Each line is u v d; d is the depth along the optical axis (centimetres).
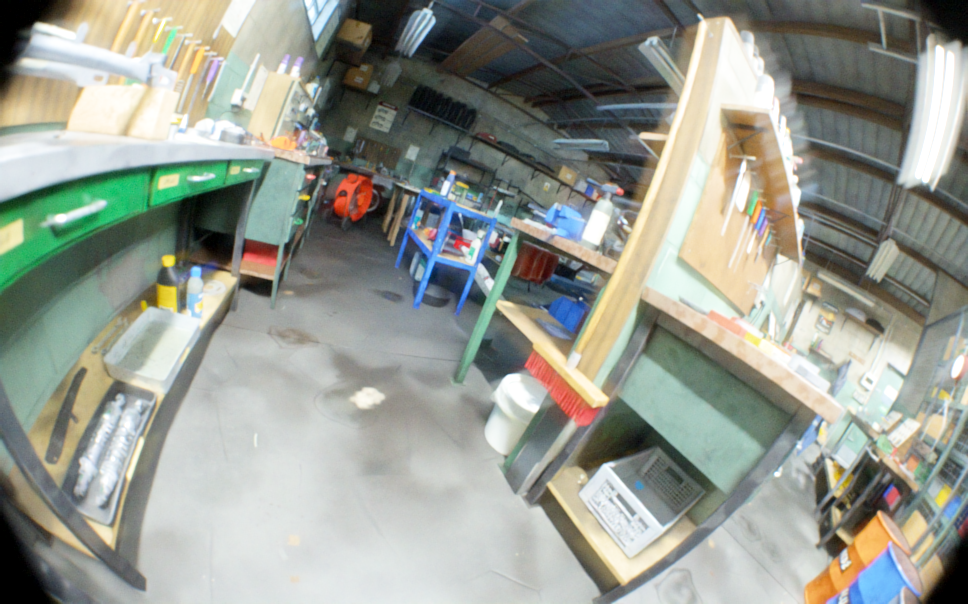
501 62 443.5
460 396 149.5
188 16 33.6
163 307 67.1
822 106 141.3
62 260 22.4
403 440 106.8
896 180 97.8
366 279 246.2
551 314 162.9
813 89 133.9
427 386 146.4
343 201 363.9
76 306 30.5
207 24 46.1
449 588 57.4
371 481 83.2
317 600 40.0
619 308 80.5
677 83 175.5
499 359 206.4
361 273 254.3
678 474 97.3
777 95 188.2
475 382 167.5
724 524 101.7
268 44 109.1
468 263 236.0
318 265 230.6
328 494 71.2
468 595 56.7
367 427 104.9
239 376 92.8
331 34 223.2
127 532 19.9
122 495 20.0
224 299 104.4
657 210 74.0
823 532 85.0
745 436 48.9
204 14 40.5
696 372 64.2
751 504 120.2
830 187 228.4
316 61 230.9
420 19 214.7
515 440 116.7
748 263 107.6
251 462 65.9
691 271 86.0
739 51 56.4
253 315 131.3
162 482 39.7
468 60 372.6
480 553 71.8
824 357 335.5
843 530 62.5
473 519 83.8
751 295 127.6
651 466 103.3
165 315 66.3
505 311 140.4
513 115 634.7
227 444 65.6
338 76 403.4
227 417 74.0
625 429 115.9
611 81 396.0
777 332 220.0
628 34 246.8
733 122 63.9
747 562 74.0
